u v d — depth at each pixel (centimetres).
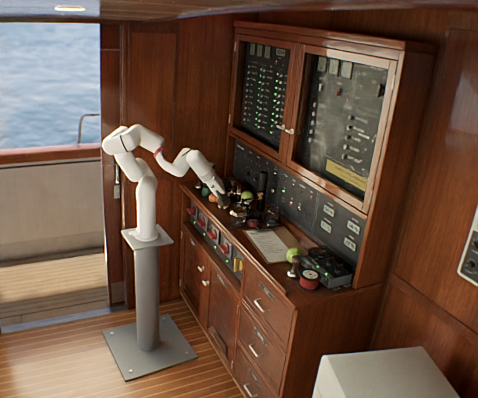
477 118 134.9
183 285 288.5
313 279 169.9
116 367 239.1
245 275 200.6
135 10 151.4
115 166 253.8
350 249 182.2
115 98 238.5
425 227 159.6
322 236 199.2
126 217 261.6
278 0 96.5
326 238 196.6
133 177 212.1
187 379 236.5
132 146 192.2
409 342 171.6
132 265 276.3
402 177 161.6
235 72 249.5
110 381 229.0
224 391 230.9
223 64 252.7
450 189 147.7
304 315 166.1
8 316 267.3
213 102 259.3
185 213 274.0
